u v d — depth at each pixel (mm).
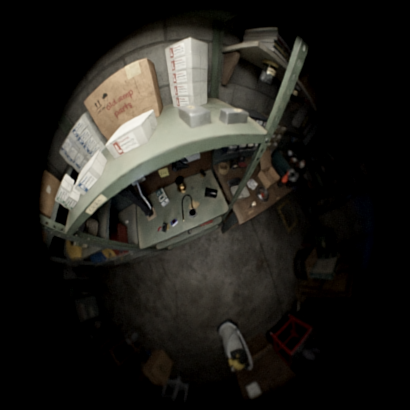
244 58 140
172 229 675
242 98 384
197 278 1216
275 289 1107
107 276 933
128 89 91
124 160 136
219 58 152
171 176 741
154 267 1214
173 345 662
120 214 683
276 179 830
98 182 116
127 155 142
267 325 823
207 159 767
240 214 701
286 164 854
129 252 568
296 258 1217
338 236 853
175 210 732
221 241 1441
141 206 529
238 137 183
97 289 696
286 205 1752
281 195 799
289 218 1632
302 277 979
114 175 121
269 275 1219
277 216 1637
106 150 172
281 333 657
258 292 1119
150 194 778
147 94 140
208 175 875
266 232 1510
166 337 722
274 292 1086
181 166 404
